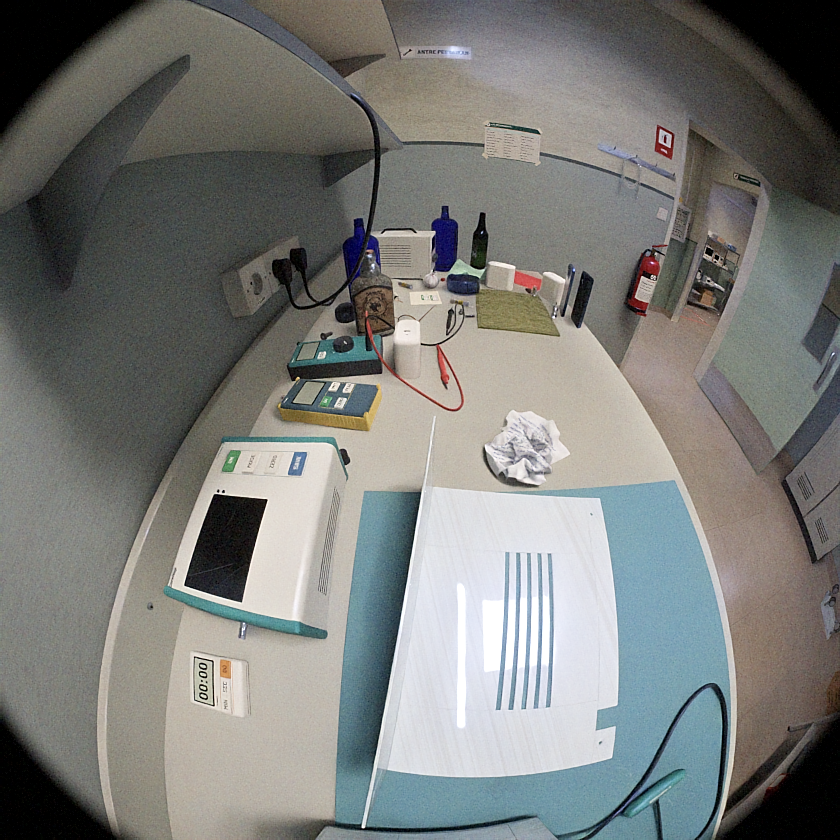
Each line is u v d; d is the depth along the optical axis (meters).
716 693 0.125
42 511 0.097
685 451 1.493
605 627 0.234
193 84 0.056
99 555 0.157
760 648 0.500
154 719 0.117
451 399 0.495
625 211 1.160
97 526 0.163
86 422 0.160
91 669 0.087
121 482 0.205
